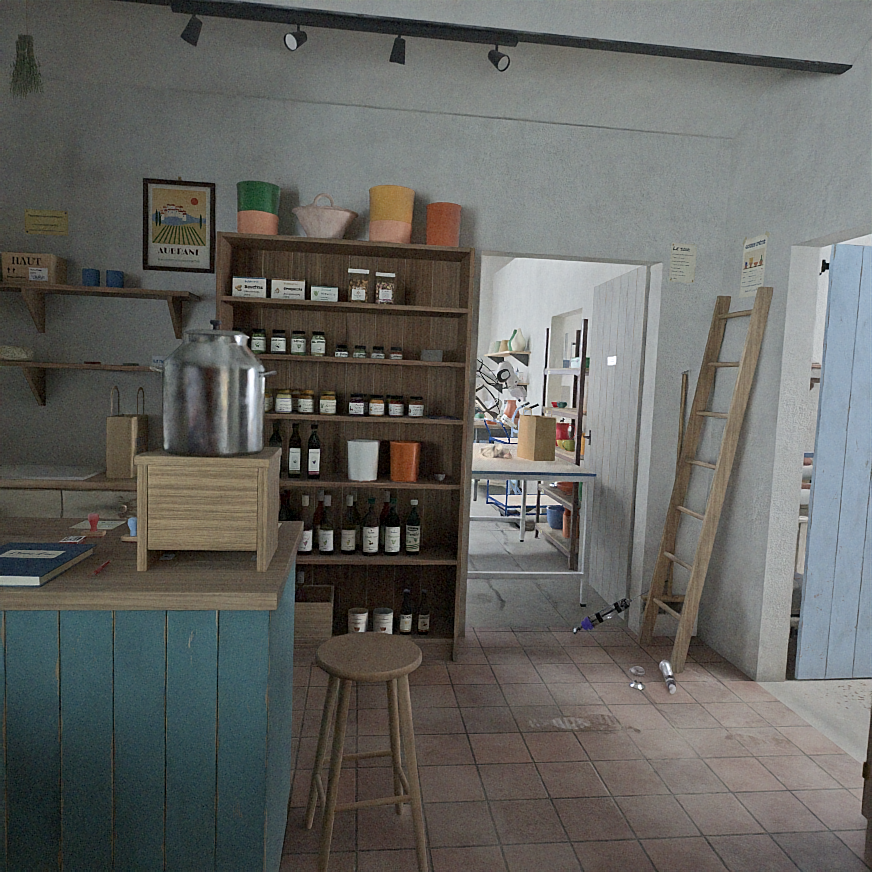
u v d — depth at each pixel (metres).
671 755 2.663
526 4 2.571
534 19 2.621
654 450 3.827
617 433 4.363
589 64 3.245
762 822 2.273
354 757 2.144
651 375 3.841
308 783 2.386
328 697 2.070
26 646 1.466
